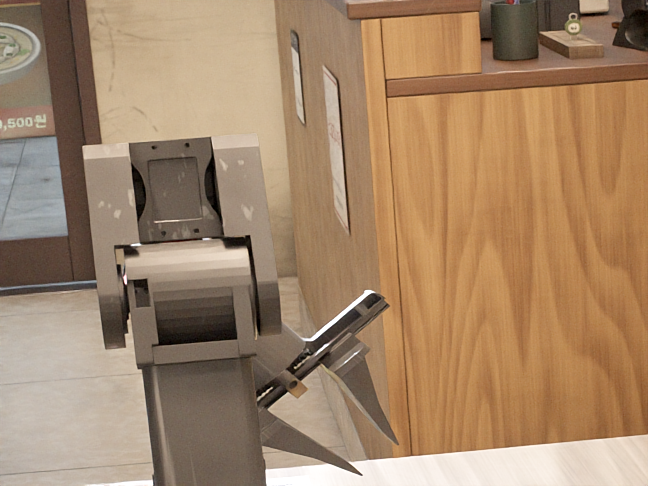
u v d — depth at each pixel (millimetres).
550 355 2767
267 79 4725
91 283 4914
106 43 4656
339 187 3107
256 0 4666
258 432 901
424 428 2779
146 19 4650
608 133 2680
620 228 2723
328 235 3448
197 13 4659
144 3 4638
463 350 2750
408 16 2604
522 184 2688
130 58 4673
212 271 902
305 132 3707
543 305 2744
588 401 2795
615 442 1612
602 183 2701
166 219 938
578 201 2704
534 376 2774
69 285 4906
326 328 1198
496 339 2751
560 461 1573
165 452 892
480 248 2709
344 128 2961
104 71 4675
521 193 2692
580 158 2687
